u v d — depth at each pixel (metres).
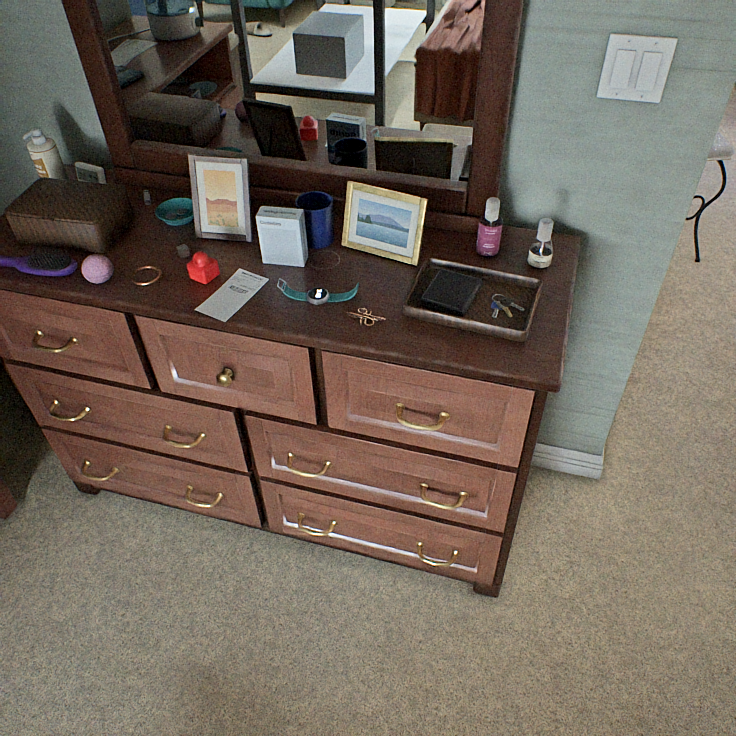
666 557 1.869
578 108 1.336
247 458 1.650
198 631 1.748
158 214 1.550
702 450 2.126
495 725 1.576
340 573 1.854
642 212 1.447
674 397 2.285
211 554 1.903
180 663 1.691
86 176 1.643
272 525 1.823
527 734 1.562
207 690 1.644
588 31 1.237
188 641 1.730
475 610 1.772
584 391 1.846
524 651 1.695
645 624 1.738
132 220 1.558
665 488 2.028
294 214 1.361
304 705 1.616
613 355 1.733
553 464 2.067
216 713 1.607
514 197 1.506
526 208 1.517
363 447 1.465
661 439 2.160
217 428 1.587
